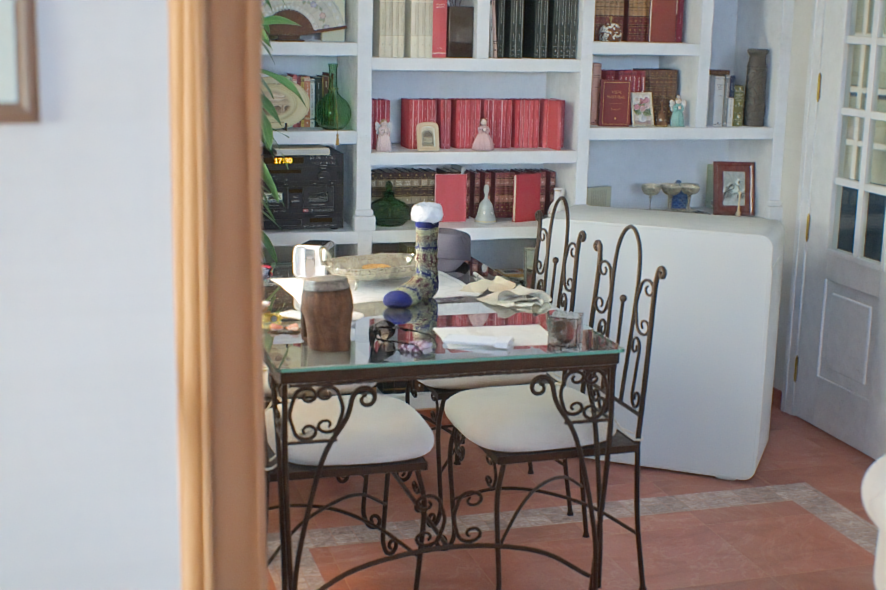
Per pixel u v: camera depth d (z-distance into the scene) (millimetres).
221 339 2063
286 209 4724
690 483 4461
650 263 4437
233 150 2006
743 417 4422
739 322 4364
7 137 1791
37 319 1855
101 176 1838
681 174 5530
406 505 4213
